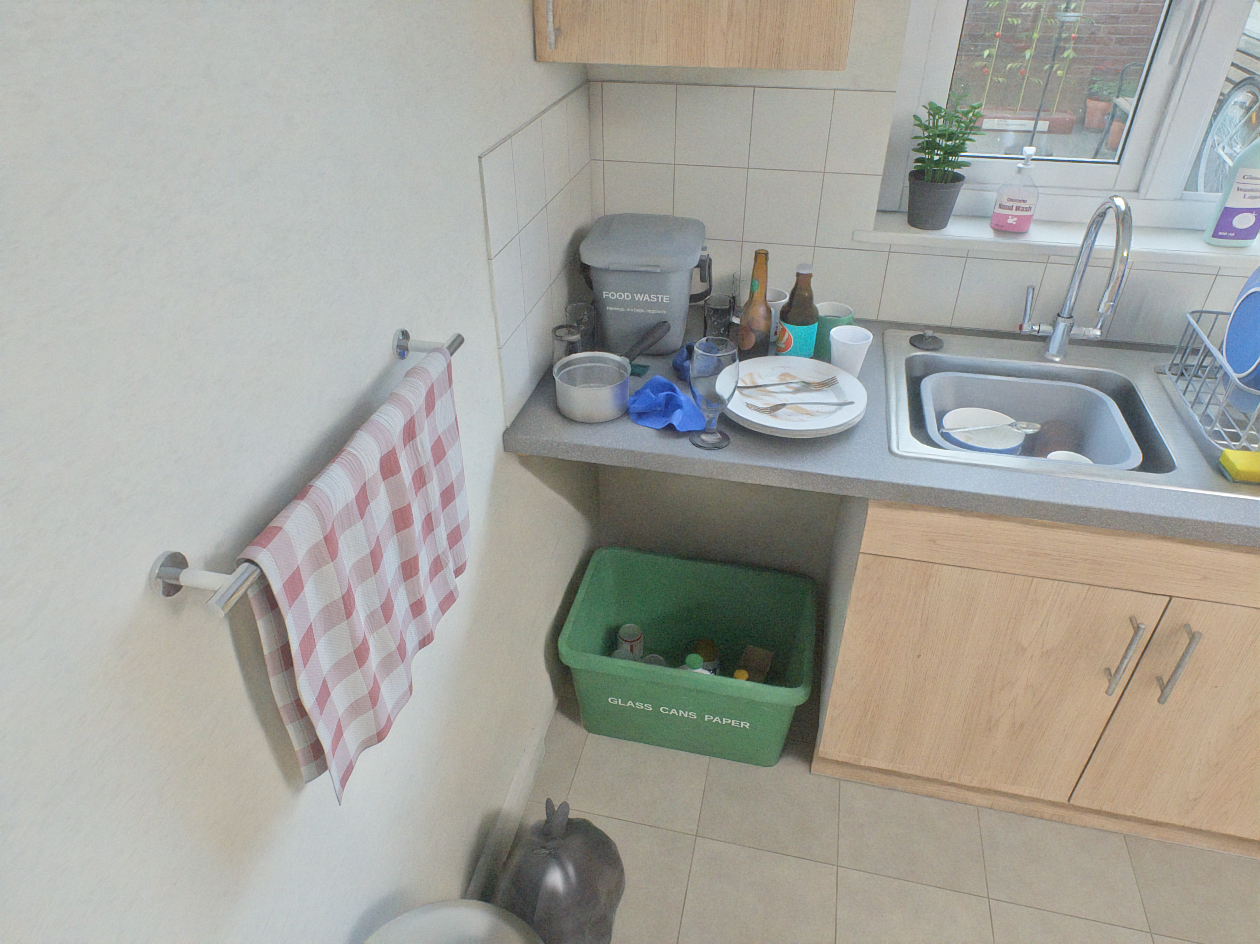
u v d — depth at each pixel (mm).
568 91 1574
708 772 1944
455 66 1099
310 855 991
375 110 922
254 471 794
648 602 2181
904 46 1633
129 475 644
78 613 613
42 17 527
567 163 1605
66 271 567
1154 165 1650
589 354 1546
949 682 1590
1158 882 1721
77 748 629
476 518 1387
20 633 568
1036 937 1634
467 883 1588
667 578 2127
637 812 1862
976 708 1612
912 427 1770
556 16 1332
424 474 974
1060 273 1674
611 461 1431
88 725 636
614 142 1732
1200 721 1502
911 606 1508
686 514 2248
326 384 896
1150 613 1398
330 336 891
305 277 834
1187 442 1406
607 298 1629
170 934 761
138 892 713
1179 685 1468
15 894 591
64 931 639
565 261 1674
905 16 1495
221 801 809
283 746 904
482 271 1277
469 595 1401
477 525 1395
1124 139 1668
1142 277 1642
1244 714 1471
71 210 565
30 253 539
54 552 586
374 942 1073
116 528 638
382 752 1148
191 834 772
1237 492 1287
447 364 1004
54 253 556
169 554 689
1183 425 1450
